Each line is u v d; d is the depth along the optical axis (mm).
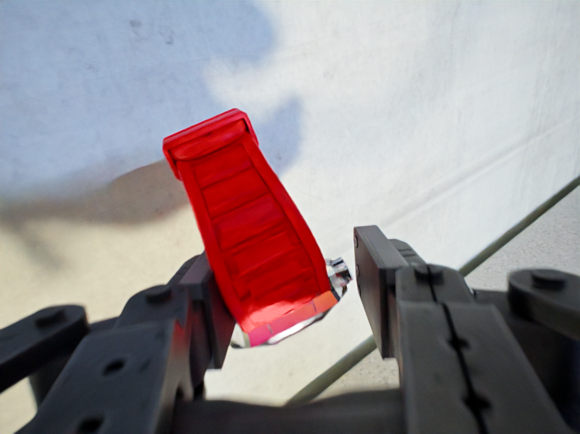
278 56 194
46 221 157
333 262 132
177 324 52
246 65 185
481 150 347
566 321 54
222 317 89
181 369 50
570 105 431
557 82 392
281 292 97
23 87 138
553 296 57
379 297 79
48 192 154
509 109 352
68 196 158
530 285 61
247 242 87
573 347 59
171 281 92
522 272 67
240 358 252
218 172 89
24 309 163
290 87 204
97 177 162
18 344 59
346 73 223
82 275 173
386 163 273
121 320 63
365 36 222
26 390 175
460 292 61
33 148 146
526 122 381
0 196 145
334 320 301
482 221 398
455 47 275
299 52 200
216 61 176
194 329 73
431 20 251
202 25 167
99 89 152
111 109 157
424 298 61
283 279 92
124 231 177
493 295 69
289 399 302
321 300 107
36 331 62
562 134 446
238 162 89
